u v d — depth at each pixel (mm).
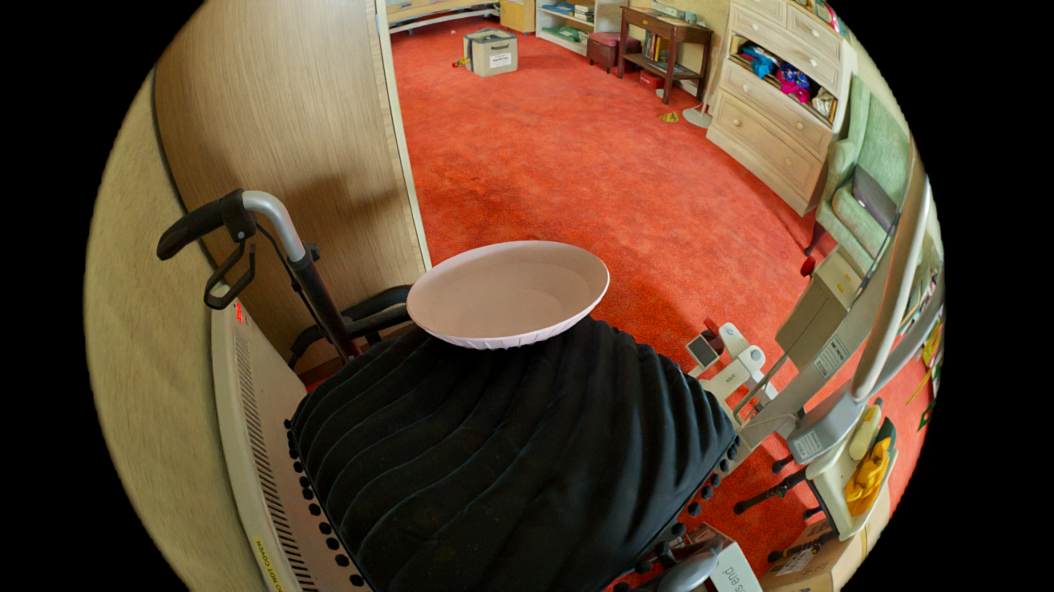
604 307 1343
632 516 246
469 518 236
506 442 311
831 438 467
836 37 762
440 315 399
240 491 401
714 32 1966
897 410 951
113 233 256
